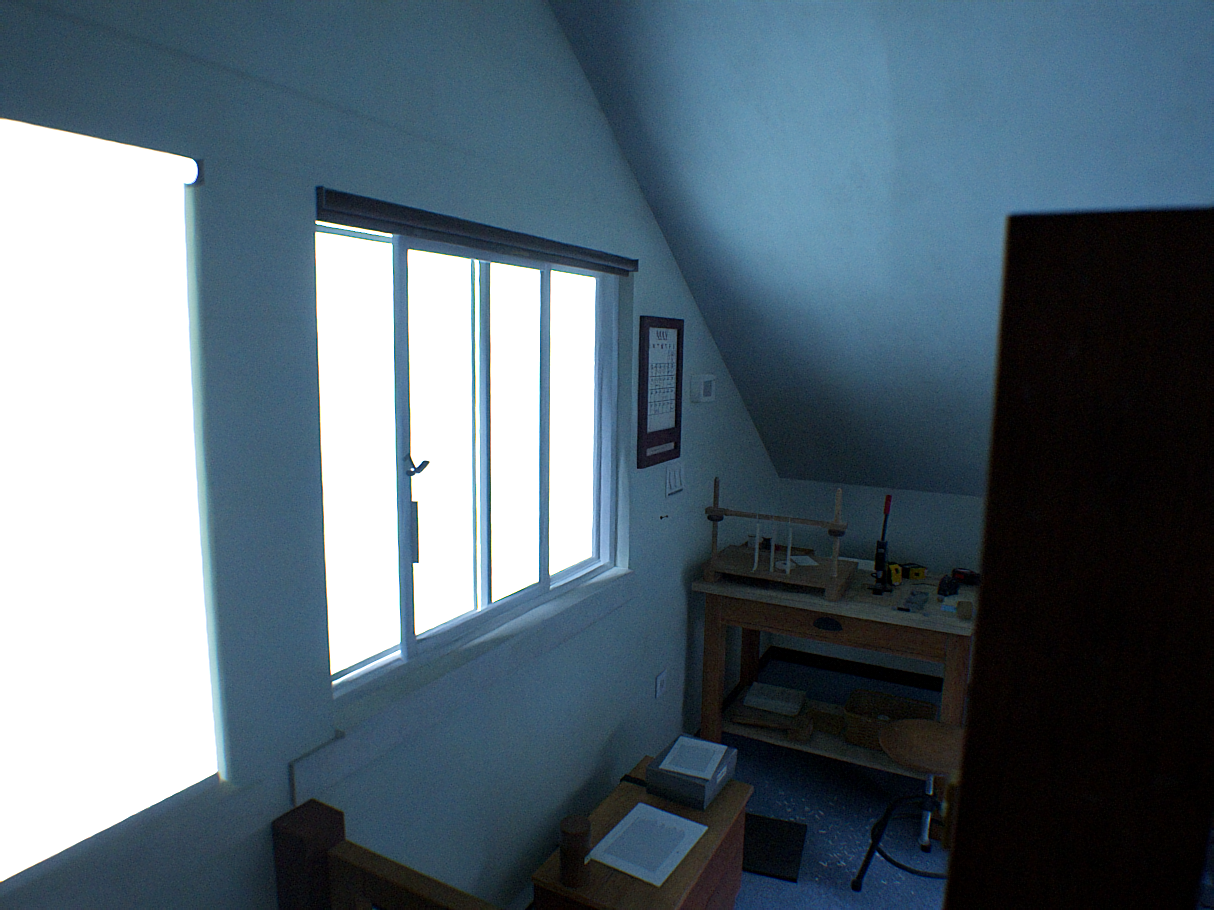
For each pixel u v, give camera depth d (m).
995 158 1.895
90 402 1.011
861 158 2.021
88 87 0.953
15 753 0.951
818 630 2.714
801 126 1.984
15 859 0.955
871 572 3.001
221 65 1.116
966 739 0.676
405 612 1.660
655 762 2.240
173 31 1.045
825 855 2.519
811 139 2.012
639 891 1.811
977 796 0.676
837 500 2.663
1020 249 0.614
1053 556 0.627
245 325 1.194
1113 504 0.602
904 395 2.995
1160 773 0.604
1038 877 0.658
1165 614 0.592
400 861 1.612
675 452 2.719
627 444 2.450
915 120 1.865
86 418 1.008
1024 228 0.611
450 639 1.801
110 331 1.027
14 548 0.939
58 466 0.980
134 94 1.007
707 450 3.059
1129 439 0.592
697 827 2.059
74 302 0.982
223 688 1.210
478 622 1.894
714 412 3.097
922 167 1.988
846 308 2.613
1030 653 0.643
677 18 1.799
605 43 1.920
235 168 1.154
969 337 2.561
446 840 1.749
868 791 2.897
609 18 1.851
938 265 2.298
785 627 2.770
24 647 0.956
